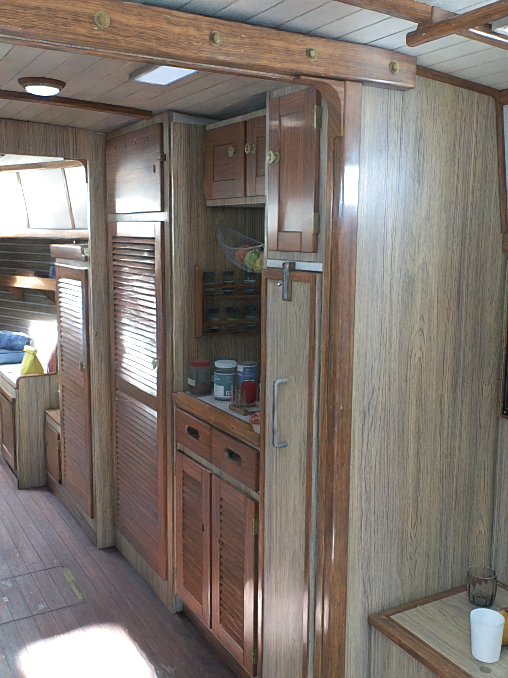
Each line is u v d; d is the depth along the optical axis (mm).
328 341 1749
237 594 2275
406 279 1851
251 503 2142
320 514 1830
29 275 4950
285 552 1981
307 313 1804
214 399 2529
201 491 2472
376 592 1949
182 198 2538
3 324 5357
